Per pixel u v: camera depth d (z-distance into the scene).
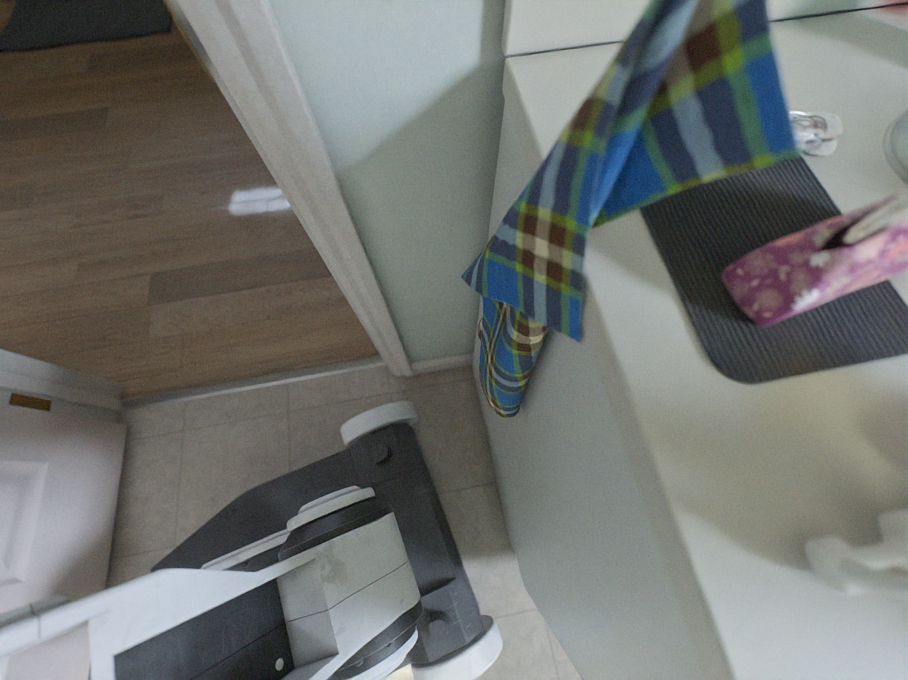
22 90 1.642
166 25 1.781
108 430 1.025
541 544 0.556
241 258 1.309
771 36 0.138
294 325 1.212
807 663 0.165
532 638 0.901
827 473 0.194
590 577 0.349
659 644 0.234
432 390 1.128
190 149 1.501
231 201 1.402
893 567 0.178
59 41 1.748
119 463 1.040
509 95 0.323
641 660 0.266
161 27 1.769
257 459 1.060
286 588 0.376
